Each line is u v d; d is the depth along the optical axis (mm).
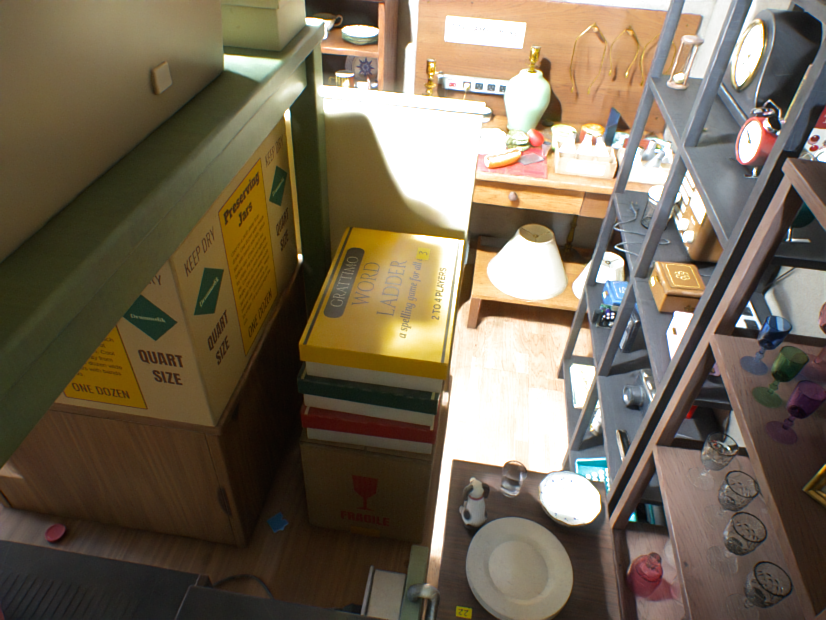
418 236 916
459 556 1221
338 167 921
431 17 2322
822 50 809
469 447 2183
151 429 768
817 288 1318
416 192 929
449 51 2394
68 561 782
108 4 397
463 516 1265
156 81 469
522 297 2544
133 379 704
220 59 586
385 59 2199
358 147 894
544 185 2124
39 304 324
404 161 898
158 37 466
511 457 2159
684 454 1226
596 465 1979
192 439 769
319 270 988
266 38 657
